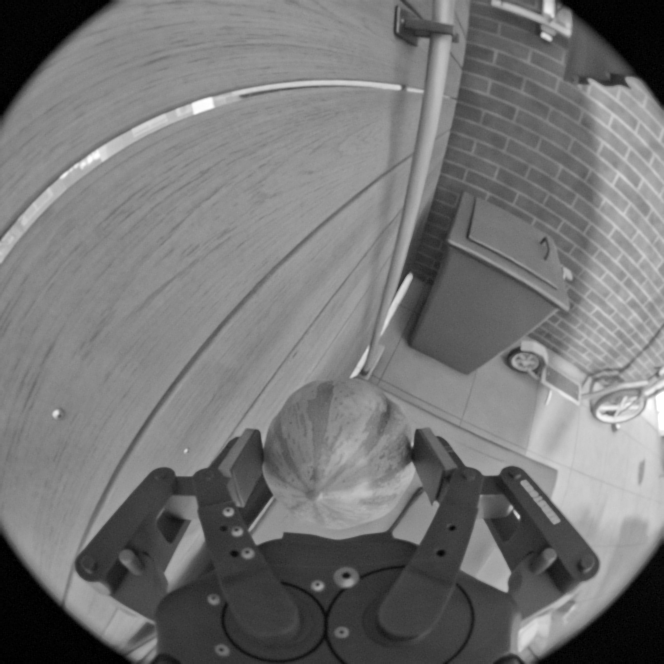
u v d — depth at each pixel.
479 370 0.969
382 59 0.125
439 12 0.069
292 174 0.136
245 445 0.092
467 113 0.509
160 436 0.123
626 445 0.583
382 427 0.101
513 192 0.633
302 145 0.127
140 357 0.094
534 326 0.545
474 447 0.331
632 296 0.467
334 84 0.602
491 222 0.568
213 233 0.108
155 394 0.111
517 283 0.486
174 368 0.120
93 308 0.062
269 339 0.215
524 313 0.540
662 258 0.254
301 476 0.086
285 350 0.258
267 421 0.303
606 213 0.401
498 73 0.323
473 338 0.751
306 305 0.255
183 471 0.159
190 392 0.141
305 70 0.085
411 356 1.015
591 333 0.748
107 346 0.073
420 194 0.286
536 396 0.876
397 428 0.105
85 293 0.057
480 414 0.859
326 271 0.261
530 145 0.459
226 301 0.141
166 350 0.110
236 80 0.062
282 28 0.052
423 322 0.847
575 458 0.662
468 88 0.430
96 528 0.064
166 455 0.133
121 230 0.062
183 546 0.195
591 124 0.234
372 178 0.249
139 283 0.080
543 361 0.797
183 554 0.200
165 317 0.102
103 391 0.075
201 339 0.134
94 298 0.061
